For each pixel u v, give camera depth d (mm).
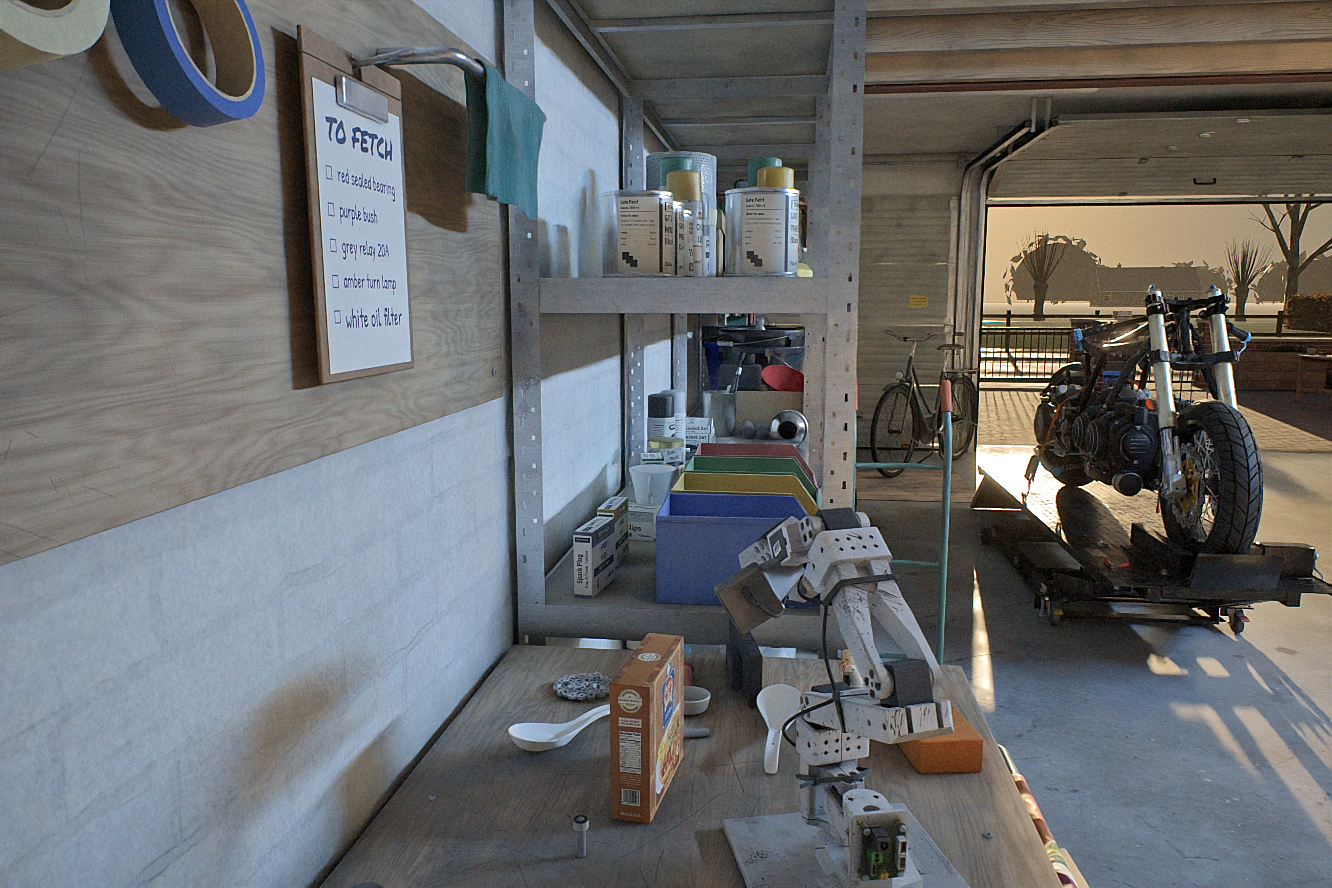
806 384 2991
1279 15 3938
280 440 668
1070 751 2785
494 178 883
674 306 1219
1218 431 3074
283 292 668
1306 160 7200
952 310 8095
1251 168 7331
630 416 2159
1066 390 4331
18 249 438
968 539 5247
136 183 516
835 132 1160
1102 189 7709
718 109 2355
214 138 585
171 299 547
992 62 4638
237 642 653
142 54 488
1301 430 9620
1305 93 5673
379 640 882
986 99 5845
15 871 467
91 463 487
